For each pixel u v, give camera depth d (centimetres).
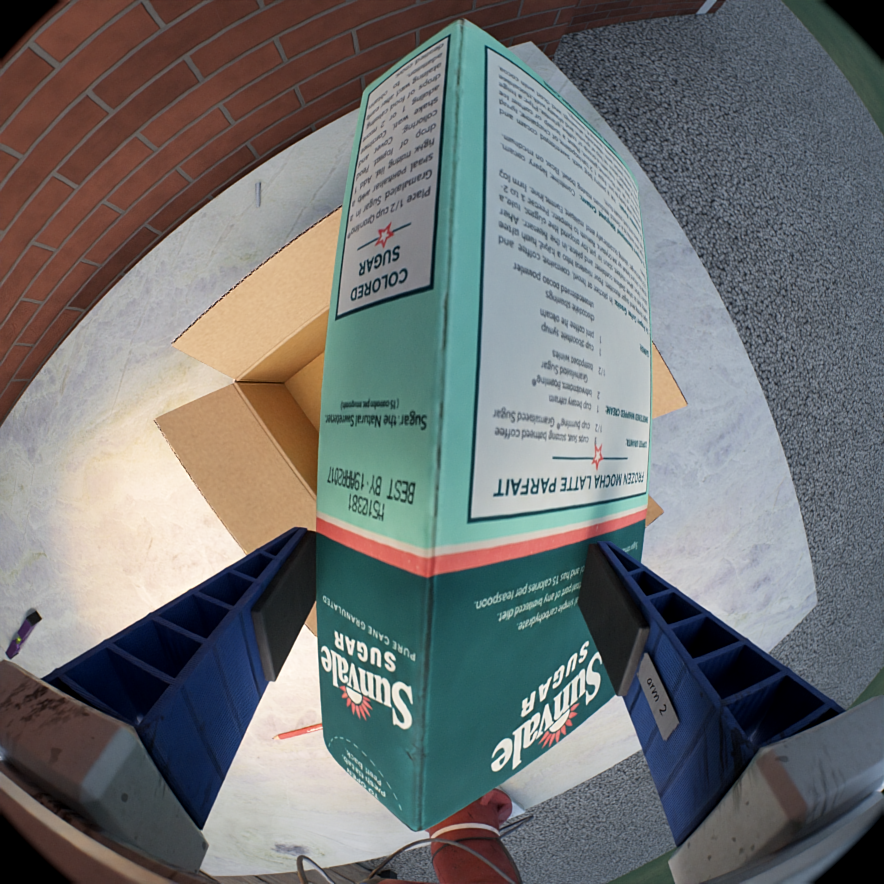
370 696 7.4
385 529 7.2
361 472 7.8
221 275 57.9
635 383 11.0
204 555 62.3
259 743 66.7
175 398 59.5
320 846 71.3
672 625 5.8
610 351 9.7
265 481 39.9
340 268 8.9
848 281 138.9
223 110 45.6
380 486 7.3
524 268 7.5
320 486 9.0
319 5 35.4
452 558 6.7
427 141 6.9
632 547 11.6
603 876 175.1
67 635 62.9
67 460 59.4
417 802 6.5
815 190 133.5
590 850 168.4
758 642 69.6
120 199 47.1
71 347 57.4
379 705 7.2
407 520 6.8
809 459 146.4
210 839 70.8
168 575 62.4
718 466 64.6
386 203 7.6
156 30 24.8
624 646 6.5
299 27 37.9
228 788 68.2
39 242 39.8
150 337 58.3
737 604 67.9
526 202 7.6
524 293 7.5
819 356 141.8
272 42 38.1
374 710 7.3
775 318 139.1
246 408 42.0
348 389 8.2
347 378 8.3
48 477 59.5
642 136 129.4
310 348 52.7
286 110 54.4
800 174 132.4
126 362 58.4
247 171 63.8
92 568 61.7
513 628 7.9
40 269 44.3
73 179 36.1
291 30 37.7
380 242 7.7
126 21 20.7
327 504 8.7
